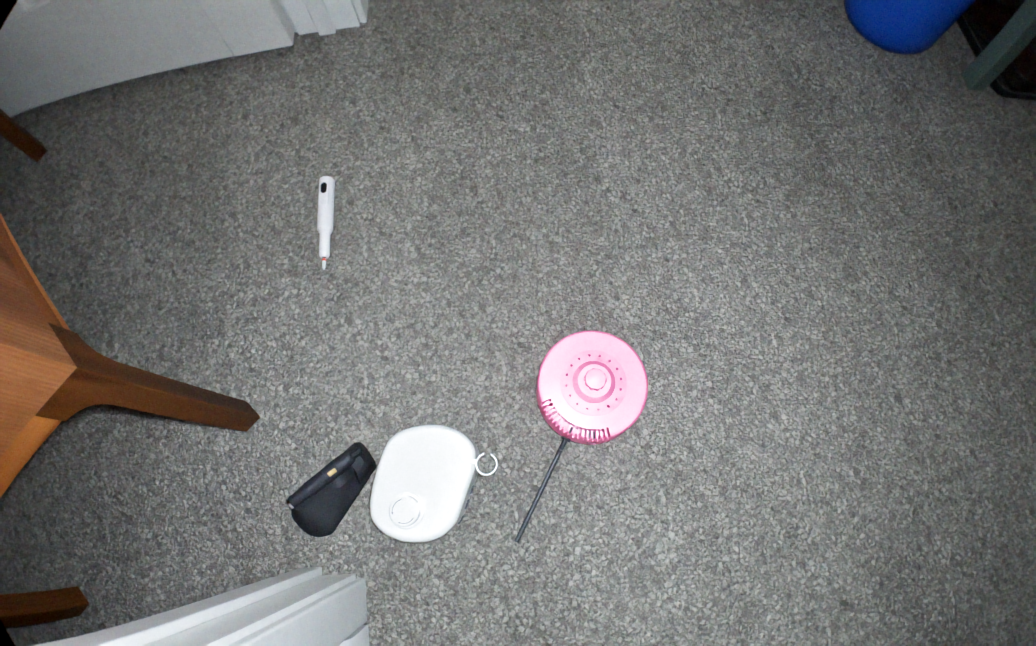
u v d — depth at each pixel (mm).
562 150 846
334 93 886
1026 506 673
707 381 735
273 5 822
